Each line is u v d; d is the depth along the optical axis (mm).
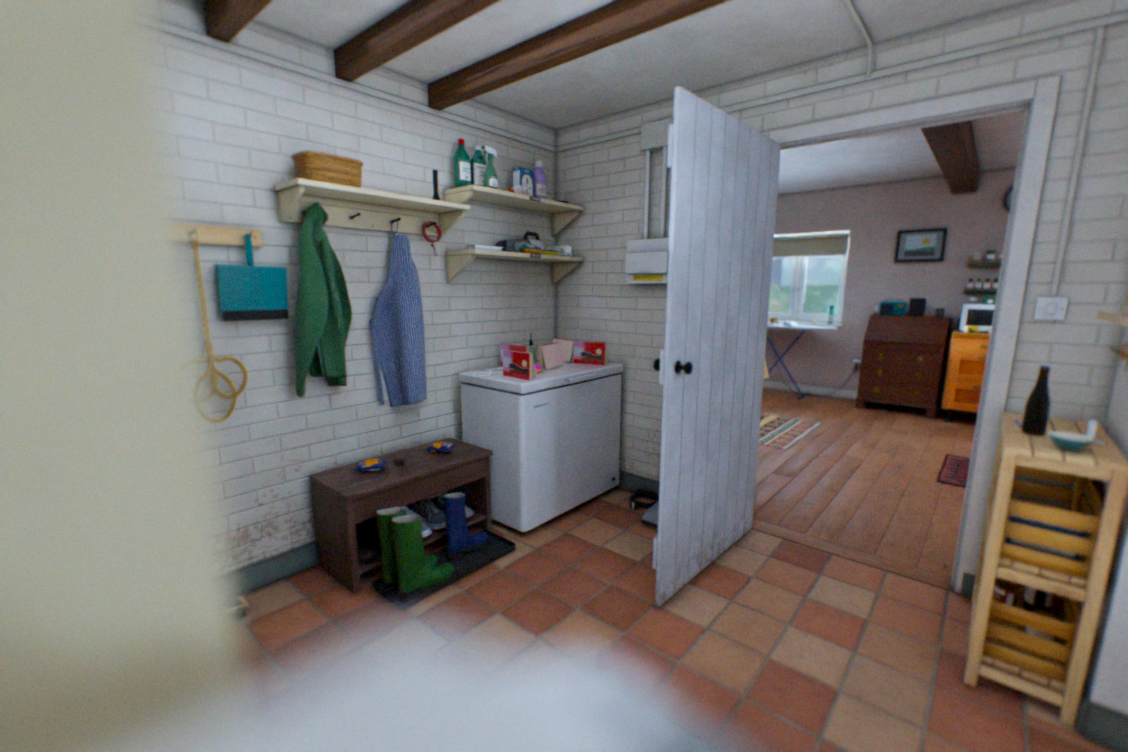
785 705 1607
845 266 6095
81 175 227
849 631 1954
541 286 3374
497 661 1792
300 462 2307
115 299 241
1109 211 1761
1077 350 1861
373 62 2068
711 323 2103
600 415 3044
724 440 2350
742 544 2619
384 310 2518
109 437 246
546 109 2915
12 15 206
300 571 2361
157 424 259
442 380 2853
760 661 1795
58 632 240
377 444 2592
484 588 2227
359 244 2392
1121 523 1458
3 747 231
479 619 2017
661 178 2854
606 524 2836
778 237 6403
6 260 213
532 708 134
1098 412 1848
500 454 2678
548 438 2701
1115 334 1793
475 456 2592
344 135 2278
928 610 2088
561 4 1837
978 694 1653
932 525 2834
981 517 2106
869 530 2772
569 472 2879
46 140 218
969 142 3652
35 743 239
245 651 1838
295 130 2123
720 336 2181
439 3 1713
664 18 1724
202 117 1878
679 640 1902
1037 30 1813
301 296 2087
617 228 3092
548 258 3022
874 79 2146
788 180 5494
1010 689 1674
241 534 2154
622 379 3227
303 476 2325
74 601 243
